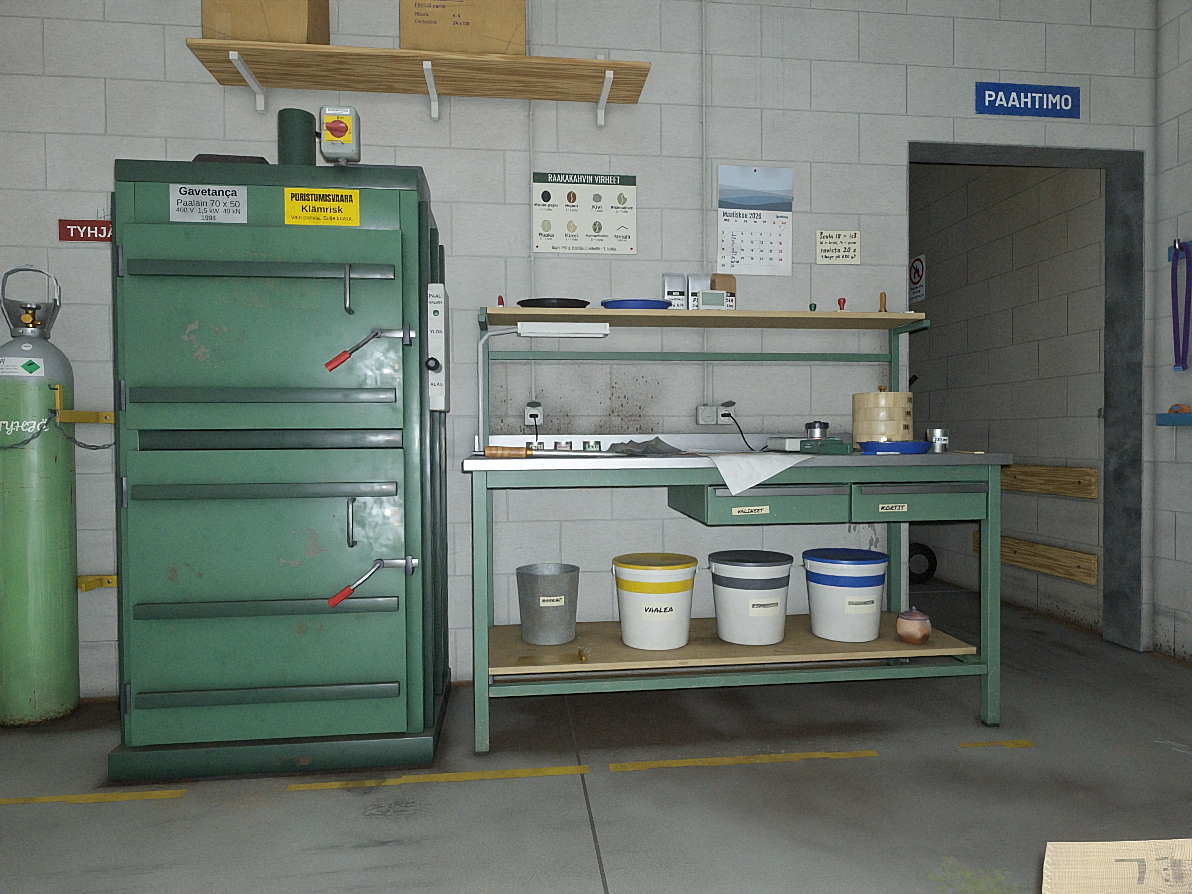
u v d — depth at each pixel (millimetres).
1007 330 4051
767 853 1643
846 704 2548
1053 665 2961
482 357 2630
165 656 2018
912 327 2783
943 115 2998
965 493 2320
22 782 2008
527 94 2734
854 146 2957
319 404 2054
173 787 1973
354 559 2072
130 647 2008
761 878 1551
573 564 2855
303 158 2290
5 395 2365
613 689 2201
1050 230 3722
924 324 2708
